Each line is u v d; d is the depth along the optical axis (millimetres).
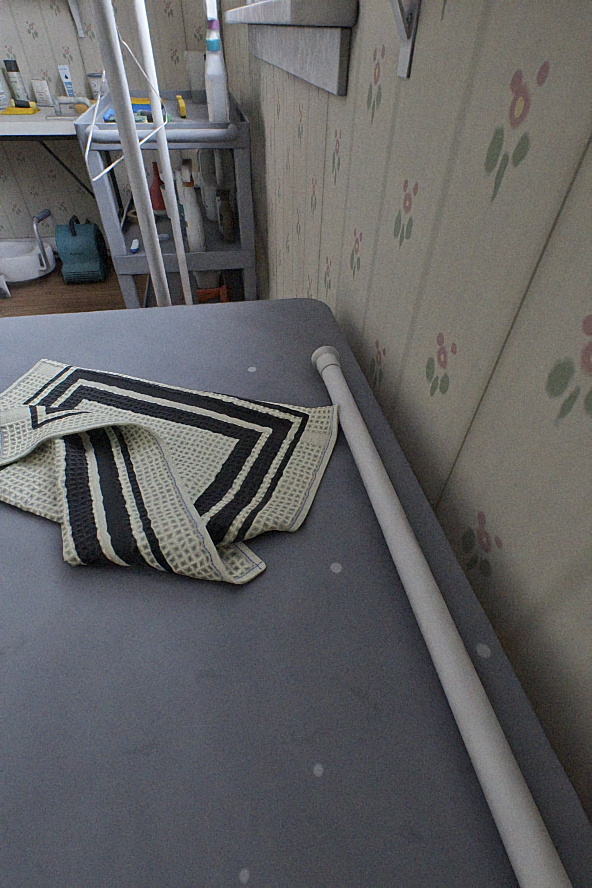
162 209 1751
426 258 371
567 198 219
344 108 530
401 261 420
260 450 402
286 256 1070
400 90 381
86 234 2276
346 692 260
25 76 2118
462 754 239
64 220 2581
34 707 251
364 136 476
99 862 205
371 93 444
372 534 341
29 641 277
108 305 2187
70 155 2368
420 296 390
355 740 242
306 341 547
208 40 1064
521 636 300
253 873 204
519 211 254
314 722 248
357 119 491
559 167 222
